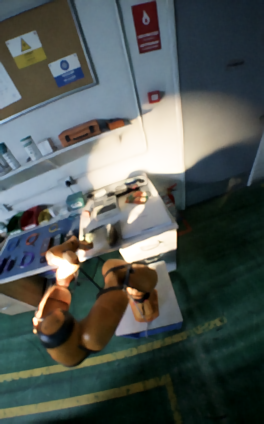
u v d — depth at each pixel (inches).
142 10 28.59
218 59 38.01
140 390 32.65
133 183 56.05
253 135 58.12
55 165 48.97
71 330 13.89
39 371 40.04
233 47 36.34
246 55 38.11
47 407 33.25
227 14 31.12
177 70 38.22
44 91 35.22
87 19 28.03
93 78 35.80
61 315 14.47
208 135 54.59
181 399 29.61
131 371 36.14
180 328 39.19
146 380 33.93
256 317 37.26
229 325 38.06
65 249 29.86
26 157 45.64
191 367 33.67
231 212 68.53
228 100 46.76
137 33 31.41
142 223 38.27
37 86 34.08
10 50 28.07
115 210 44.27
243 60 38.86
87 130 36.78
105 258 68.93
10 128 39.01
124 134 48.69
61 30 28.07
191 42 34.42
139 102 42.88
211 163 63.72
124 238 37.41
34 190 53.96
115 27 29.96
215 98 45.69
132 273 21.96
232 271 49.15
